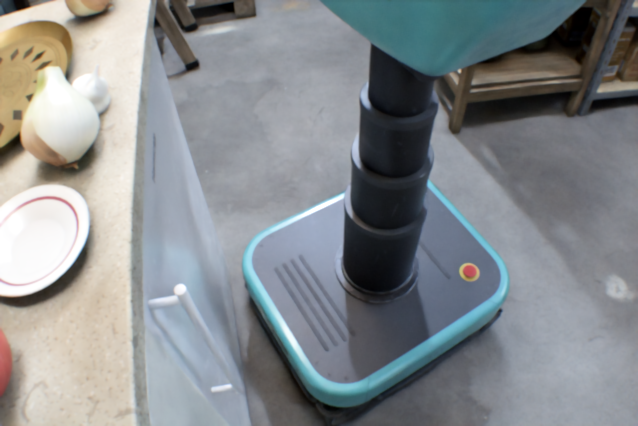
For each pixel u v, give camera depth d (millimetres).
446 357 1140
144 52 562
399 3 456
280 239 1174
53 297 355
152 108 657
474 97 1603
